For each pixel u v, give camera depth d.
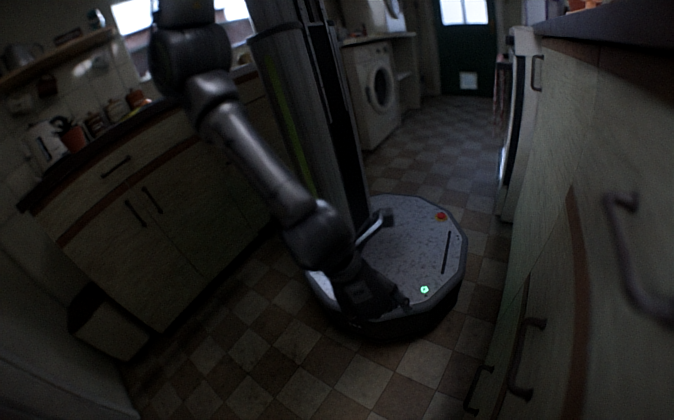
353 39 1.304
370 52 1.534
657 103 0.070
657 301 0.055
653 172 0.083
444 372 0.645
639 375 0.057
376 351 0.764
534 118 0.657
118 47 0.726
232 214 1.090
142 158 0.697
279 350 0.841
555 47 0.328
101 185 0.593
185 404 0.695
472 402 0.455
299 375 0.750
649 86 0.074
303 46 0.402
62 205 0.486
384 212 0.335
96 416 0.466
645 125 0.088
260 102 1.053
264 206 1.248
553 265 0.299
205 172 0.926
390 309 0.395
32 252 0.610
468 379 0.602
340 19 1.928
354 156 0.673
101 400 0.518
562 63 0.303
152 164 0.732
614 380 0.076
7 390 0.221
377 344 0.783
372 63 1.615
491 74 2.333
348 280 0.367
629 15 0.058
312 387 0.709
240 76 0.917
